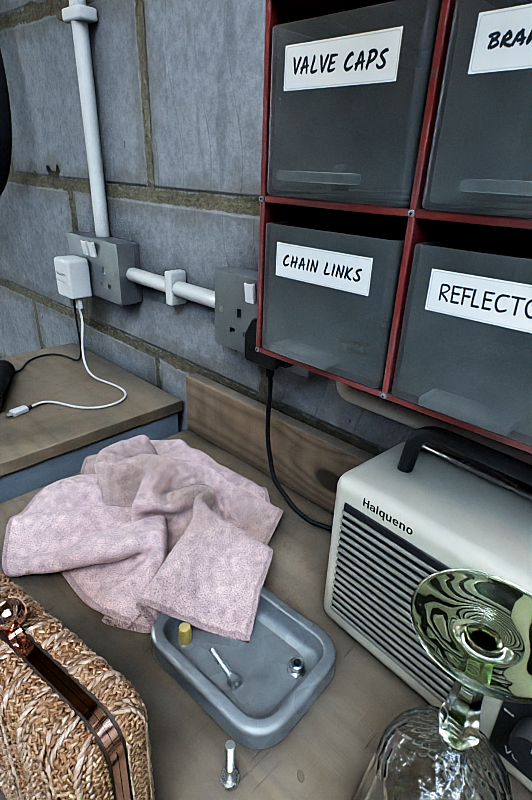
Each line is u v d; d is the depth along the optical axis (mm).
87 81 651
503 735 307
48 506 528
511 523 318
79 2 617
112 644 395
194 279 643
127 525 470
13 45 796
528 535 308
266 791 308
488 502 337
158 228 666
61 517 486
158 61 575
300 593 449
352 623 388
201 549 429
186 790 307
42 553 465
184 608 401
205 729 339
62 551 453
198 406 679
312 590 453
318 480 552
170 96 578
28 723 226
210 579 424
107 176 716
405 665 356
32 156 860
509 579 279
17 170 918
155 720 344
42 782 229
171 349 728
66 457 631
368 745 334
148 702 355
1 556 477
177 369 732
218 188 565
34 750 221
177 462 518
